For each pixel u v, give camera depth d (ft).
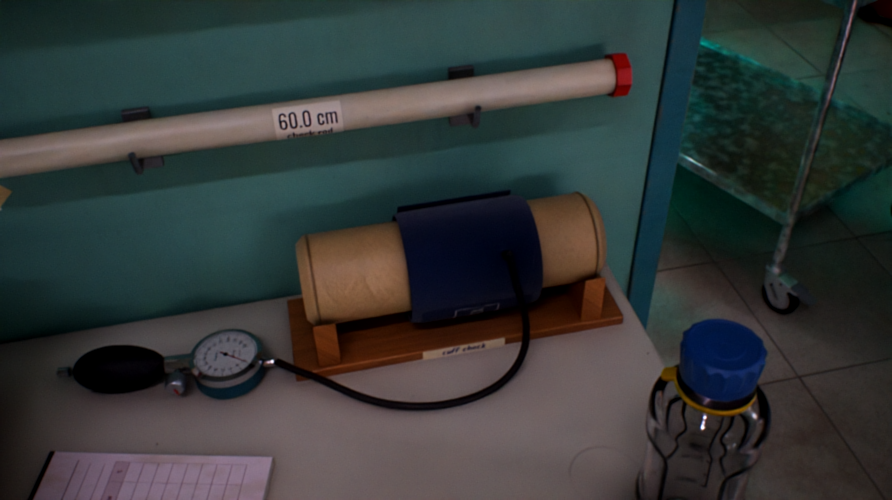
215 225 2.783
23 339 2.910
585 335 2.818
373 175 2.789
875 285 6.796
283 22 2.400
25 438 2.560
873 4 10.444
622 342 2.788
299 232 2.872
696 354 1.788
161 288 2.898
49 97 2.392
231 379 2.585
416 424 2.554
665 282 6.904
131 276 2.840
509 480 2.391
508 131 2.793
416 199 2.888
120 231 2.721
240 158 2.645
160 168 2.609
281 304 2.982
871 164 6.721
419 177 2.833
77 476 2.412
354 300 2.574
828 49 9.924
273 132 2.413
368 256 2.566
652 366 2.704
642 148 2.957
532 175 2.929
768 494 5.350
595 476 2.393
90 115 2.452
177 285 2.905
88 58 2.346
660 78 2.789
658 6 2.620
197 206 2.722
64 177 2.559
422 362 2.747
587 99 2.780
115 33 2.319
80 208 2.637
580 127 2.845
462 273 2.576
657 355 2.739
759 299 6.717
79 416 2.621
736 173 6.683
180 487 2.374
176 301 2.947
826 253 7.118
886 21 10.347
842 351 6.261
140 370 2.618
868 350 6.259
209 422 2.587
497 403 2.606
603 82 2.543
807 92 7.601
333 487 2.393
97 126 2.366
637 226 3.187
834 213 7.534
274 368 2.749
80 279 2.805
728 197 7.762
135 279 2.852
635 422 2.535
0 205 2.565
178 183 2.655
